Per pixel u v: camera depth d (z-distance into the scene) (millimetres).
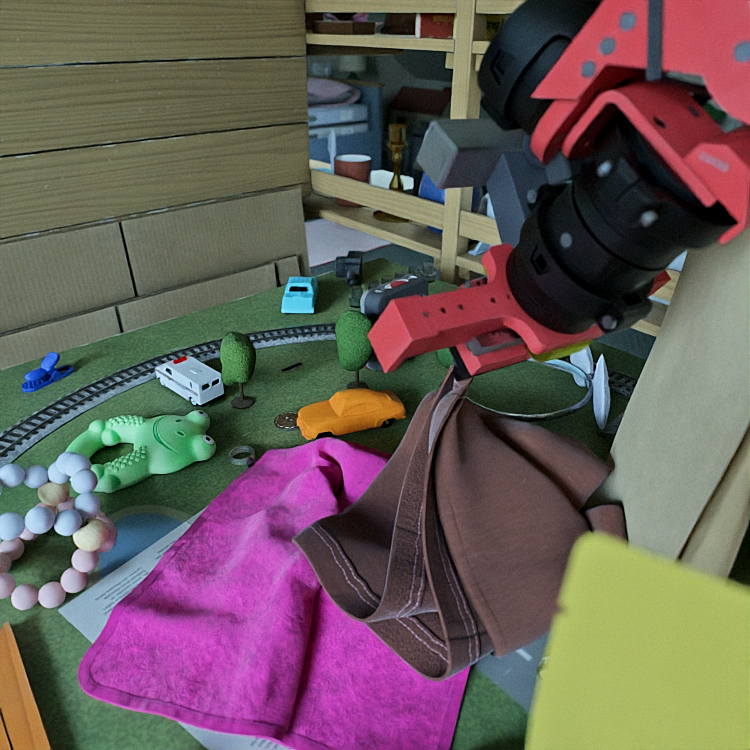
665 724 114
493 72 259
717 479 299
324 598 370
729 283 312
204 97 1038
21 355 893
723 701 107
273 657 329
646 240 245
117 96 944
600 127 257
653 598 109
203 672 334
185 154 1053
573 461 412
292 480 481
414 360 667
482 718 323
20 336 886
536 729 136
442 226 1031
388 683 336
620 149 231
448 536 368
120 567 408
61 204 947
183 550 418
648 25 204
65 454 399
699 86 236
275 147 1168
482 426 410
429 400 466
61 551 419
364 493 436
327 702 326
